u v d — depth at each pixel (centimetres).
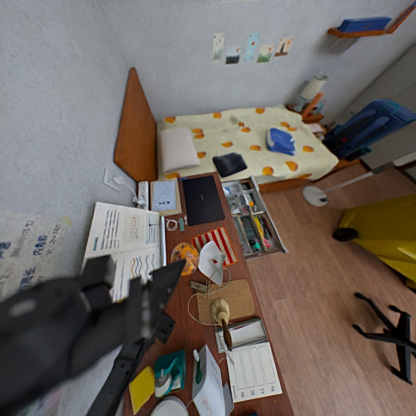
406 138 125.3
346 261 113.5
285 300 101.3
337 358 86.4
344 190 147.5
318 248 118.8
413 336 90.9
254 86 120.3
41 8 32.4
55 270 25.1
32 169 24.4
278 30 88.6
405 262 86.5
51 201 26.6
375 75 133.8
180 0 70.2
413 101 117.9
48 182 26.7
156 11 72.0
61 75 34.6
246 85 118.1
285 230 126.9
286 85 125.3
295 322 95.1
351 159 105.7
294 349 88.6
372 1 84.6
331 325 94.1
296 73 116.9
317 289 104.3
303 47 100.1
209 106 129.9
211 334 40.0
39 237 23.5
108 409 19.7
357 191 146.7
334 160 100.2
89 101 43.8
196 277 47.2
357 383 81.3
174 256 23.2
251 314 41.8
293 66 111.1
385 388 80.2
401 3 88.1
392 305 96.8
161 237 50.1
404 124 79.4
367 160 155.3
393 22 96.7
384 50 113.4
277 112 124.8
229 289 45.0
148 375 36.0
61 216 28.0
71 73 38.2
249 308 42.6
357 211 120.9
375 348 88.4
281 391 34.3
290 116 123.4
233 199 72.5
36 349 8.3
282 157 101.1
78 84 40.2
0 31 23.4
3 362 6.9
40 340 8.4
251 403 33.8
